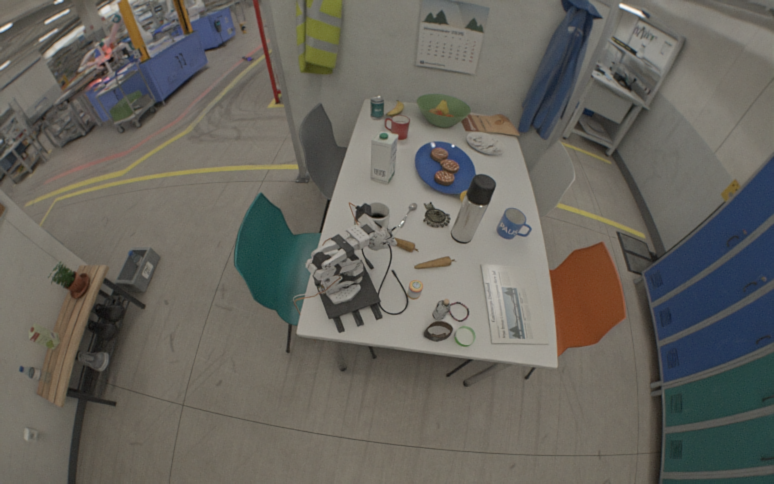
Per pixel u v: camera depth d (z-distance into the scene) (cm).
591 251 94.2
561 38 63.6
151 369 155.8
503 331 83.7
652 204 180.5
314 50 94.3
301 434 145.2
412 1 71.5
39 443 104.7
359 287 84.5
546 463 137.6
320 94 131.5
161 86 242.1
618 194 205.6
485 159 109.5
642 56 97.8
